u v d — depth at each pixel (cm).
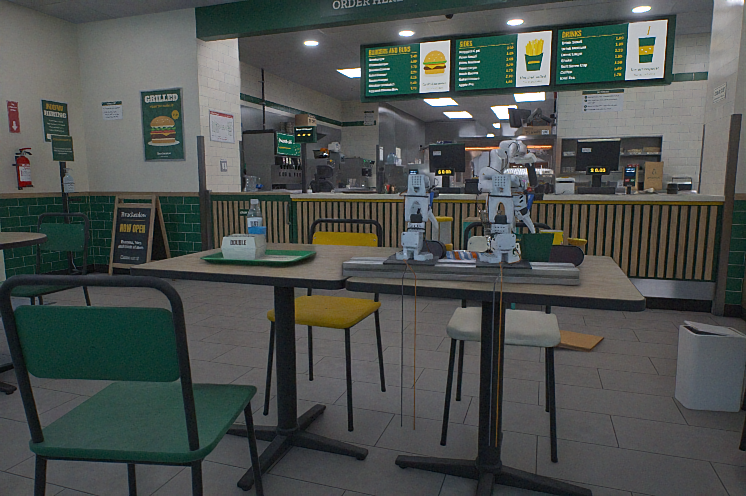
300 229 501.7
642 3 500.4
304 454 194.3
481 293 130.2
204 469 184.5
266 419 223.1
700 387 228.4
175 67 522.1
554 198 418.1
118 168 563.3
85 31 554.0
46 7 504.6
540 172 653.9
